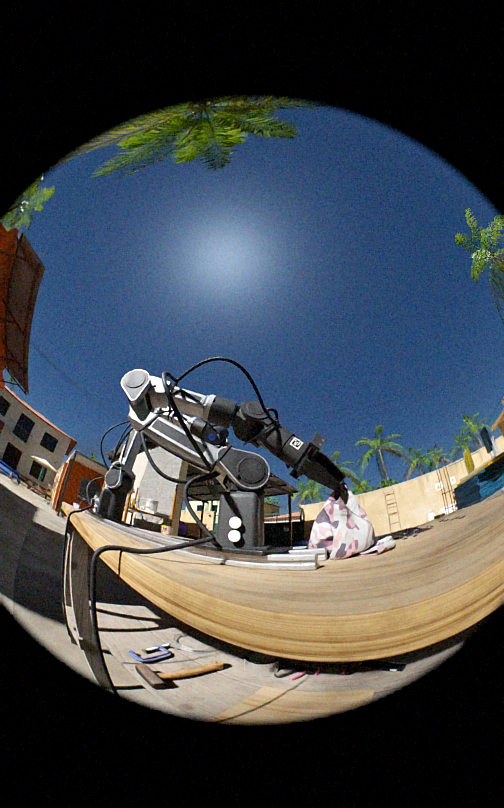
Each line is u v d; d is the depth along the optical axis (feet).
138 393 1.090
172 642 1.016
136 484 11.964
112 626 0.852
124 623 1.063
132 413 1.068
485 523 0.218
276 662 0.704
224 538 0.755
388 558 0.446
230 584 0.369
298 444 1.152
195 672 0.477
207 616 0.236
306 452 1.066
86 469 20.582
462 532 0.303
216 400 1.269
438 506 13.194
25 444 26.181
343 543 0.710
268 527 23.845
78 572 1.044
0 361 4.852
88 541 0.689
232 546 0.729
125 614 1.326
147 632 1.070
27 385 7.225
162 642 0.947
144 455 13.396
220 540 0.750
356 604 0.172
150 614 1.642
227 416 1.250
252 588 0.342
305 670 0.541
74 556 1.144
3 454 19.640
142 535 0.948
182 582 0.325
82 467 20.122
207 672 0.540
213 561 0.703
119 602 2.744
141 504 10.397
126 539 0.847
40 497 17.889
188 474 18.702
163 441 1.043
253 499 0.862
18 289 2.678
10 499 5.194
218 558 0.712
